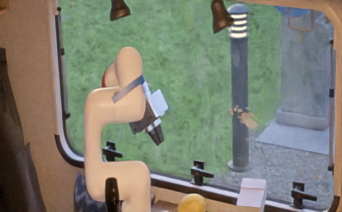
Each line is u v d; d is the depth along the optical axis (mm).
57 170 2808
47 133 2788
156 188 2598
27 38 2728
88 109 2131
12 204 304
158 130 2406
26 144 2802
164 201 2582
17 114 2808
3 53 2774
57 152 2786
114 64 2301
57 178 2817
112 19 2210
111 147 2694
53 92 2720
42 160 2834
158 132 2405
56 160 2798
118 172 2032
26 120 2826
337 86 2179
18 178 306
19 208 309
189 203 2393
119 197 1914
